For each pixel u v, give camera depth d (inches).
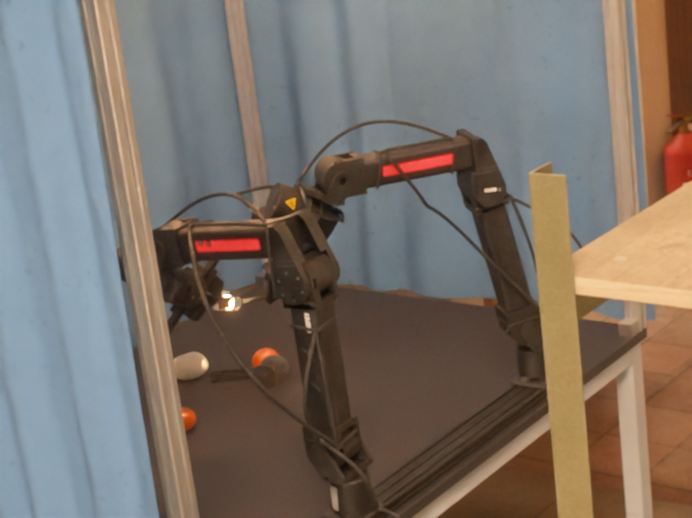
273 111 136.00
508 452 105.20
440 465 98.93
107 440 79.38
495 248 105.12
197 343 127.22
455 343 120.38
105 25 72.35
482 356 117.23
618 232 57.36
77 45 71.52
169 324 100.23
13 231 79.57
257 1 132.88
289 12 130.62
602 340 117.35
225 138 135.31
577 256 55.37
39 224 77.29
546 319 54.57
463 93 123.76
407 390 112.86
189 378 119.49
